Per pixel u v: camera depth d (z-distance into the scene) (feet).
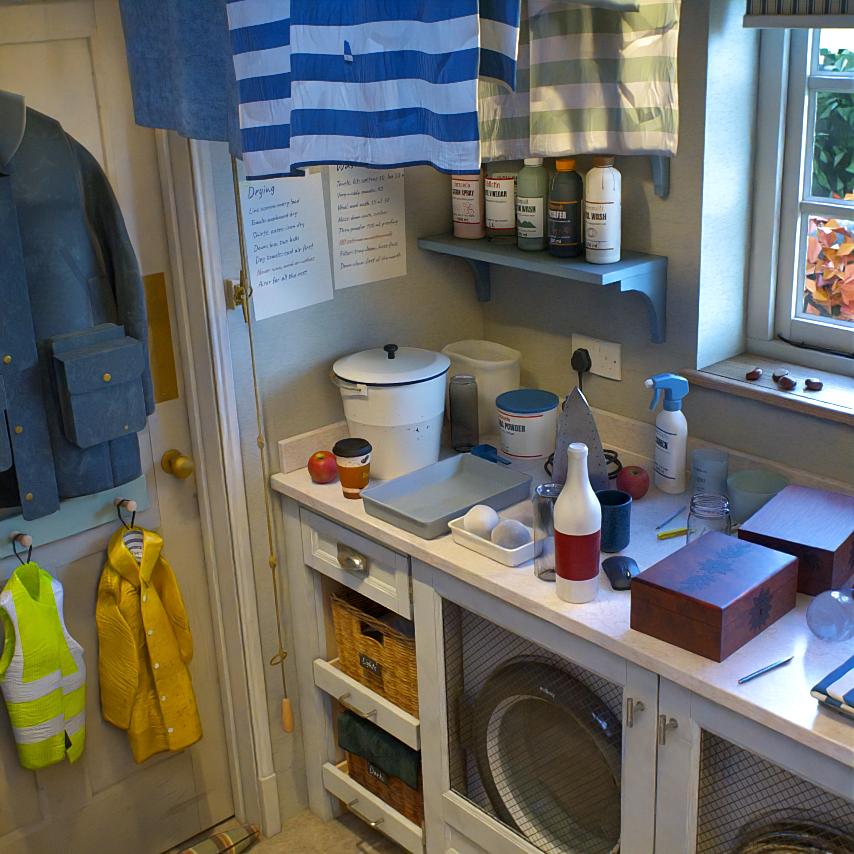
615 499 7.742
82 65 7.829
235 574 9.117
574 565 6.998
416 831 9.025
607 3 3.954
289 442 9.070
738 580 6.604
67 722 8.596
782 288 8.682
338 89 3.781
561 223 8.563
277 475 9.104
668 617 6.588
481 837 8.364
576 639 7.084
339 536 8.734
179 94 5.148
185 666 9.068
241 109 4.235
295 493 8.878
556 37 4.251
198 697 9.596
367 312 9.366
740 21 8.032
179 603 8.869
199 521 9.207
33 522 8.257
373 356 9.005
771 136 8.338
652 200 8.541
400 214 9.343
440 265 9.741
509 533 7.554
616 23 4.100
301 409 9.171
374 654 9.049
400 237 9.397
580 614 6.979
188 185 8.134
